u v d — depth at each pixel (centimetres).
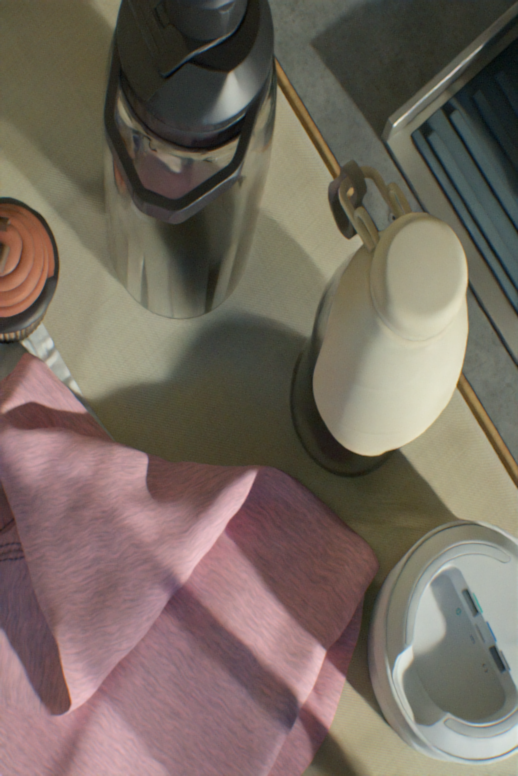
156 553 72.9
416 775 75.8
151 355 78.7
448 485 79.3
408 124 84.5
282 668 73.6
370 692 76.4
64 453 73.4
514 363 82.7
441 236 58.2
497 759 70.5
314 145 85.1
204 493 74.5
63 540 72.7
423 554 71.8
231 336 79.5
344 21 85.9
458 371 63.6
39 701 72.3
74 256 79.4
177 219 58.3
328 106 84.6
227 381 79.0
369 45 85.8
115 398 78.0
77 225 79.7
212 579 74.5
